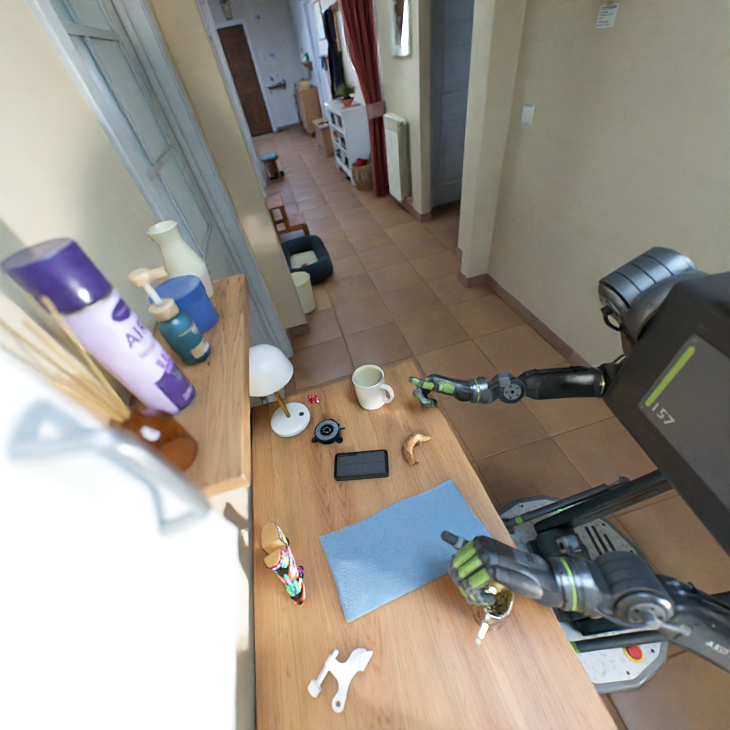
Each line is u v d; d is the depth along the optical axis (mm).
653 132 1146
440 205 3726
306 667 526
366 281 2829
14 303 316
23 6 465
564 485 1418
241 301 575
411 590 572
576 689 465
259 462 804
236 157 1614
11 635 99
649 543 1228
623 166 1279
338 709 484
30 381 130
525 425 1645
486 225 2214
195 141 1357
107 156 575
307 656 535
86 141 523
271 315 2016
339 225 3774
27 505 115
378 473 720
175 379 385
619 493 870
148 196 671
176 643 166
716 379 359
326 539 646
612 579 398
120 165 613
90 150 527
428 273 2767
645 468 1416
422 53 2541
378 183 4063
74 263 275
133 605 147
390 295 2626
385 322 2394
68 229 422
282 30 7650
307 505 711
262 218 1834
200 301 499
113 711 124
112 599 137
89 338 307
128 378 348
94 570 133
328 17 4290
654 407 447
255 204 1777
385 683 499
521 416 1684
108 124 586
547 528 1006
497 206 2128
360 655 513
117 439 123
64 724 106
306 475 761
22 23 452
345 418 858
